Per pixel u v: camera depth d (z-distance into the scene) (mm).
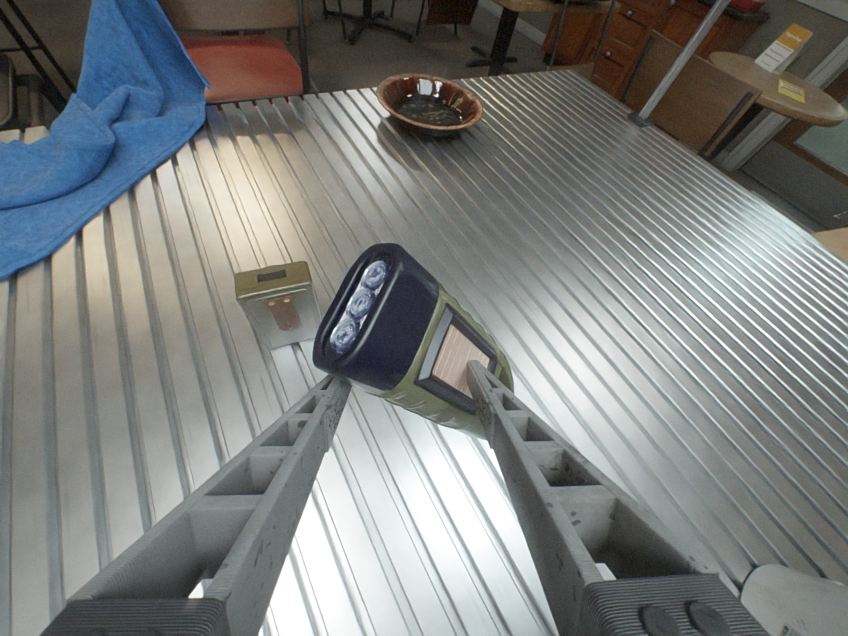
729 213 727
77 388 330
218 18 590
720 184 800
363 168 601
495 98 852
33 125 674
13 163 460
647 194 712
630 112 948
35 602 243
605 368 446
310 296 327
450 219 564
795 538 361
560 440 79
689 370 467
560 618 52
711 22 717
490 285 495
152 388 341
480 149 702
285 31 2491
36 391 322
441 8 1967
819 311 589
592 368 448
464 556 315
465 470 347
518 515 73
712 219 704
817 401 479
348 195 572
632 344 476
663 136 896
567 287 522
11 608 240
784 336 539
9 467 293
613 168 752
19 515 269
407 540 305
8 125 632
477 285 501
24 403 314
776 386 476
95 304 381
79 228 433
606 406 415
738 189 798
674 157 836
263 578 54
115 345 359
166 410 333
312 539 294
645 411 419
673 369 463
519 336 455
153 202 479
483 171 658
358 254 487
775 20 1924
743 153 2270
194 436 324
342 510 310
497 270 514
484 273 506
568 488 63
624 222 641
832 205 2074
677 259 611
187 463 320
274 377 380
